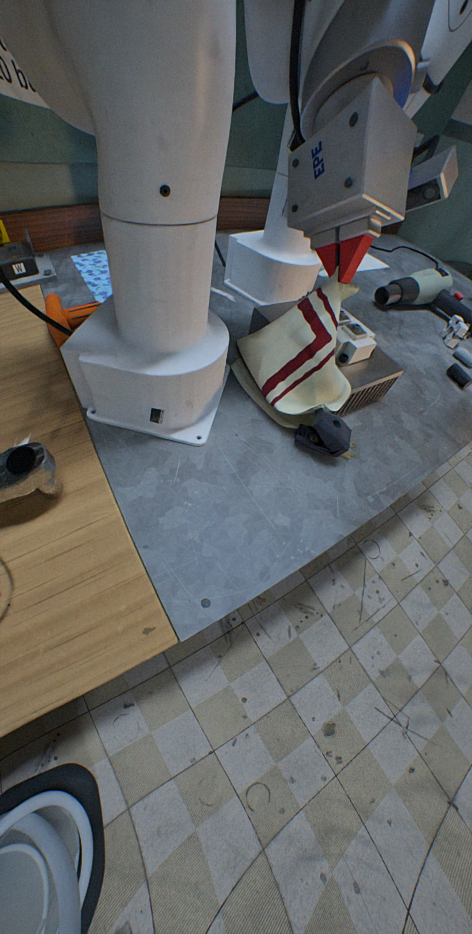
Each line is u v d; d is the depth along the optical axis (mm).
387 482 290
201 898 613
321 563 1157
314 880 650
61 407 283
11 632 177
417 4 138
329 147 167
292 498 265
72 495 237
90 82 102
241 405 317
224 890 622
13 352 318
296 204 205
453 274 753
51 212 429
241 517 249
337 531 254
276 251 381
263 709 862
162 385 228
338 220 199
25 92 328
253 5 153
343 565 1164
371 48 140
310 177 186
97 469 253
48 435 264
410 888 672
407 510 1349
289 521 253
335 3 142
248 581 221
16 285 386
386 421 339
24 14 111
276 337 268
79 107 124
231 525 244
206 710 841
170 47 92
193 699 854
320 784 756
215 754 776
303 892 639
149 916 594
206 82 102
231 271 447
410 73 152
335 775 773
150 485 252
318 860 667
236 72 404
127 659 182
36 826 513
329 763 790
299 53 161
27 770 681
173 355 227
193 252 168
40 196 420
